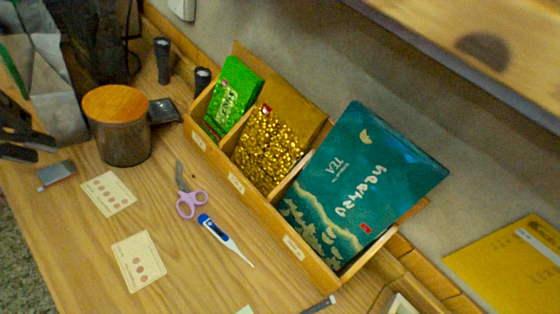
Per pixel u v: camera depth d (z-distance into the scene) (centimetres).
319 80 47.0
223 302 40.9
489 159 33.8
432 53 16.4
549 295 34.8
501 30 12.0
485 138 33.2
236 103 52.7
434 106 35.8
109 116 42.3
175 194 50.5
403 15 14.5
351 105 38.0
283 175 49.1
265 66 48.8
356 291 48.4
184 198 49.7
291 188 48.6
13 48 35.8
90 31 50.0
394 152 35.9
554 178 30.1
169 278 40.9
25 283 104.2
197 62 70.2
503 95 14.9
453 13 13.0
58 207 42.9
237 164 56.3
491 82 15.0
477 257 39.4
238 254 46.5
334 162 41.9
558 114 11.8
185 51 72.2
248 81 49.6
